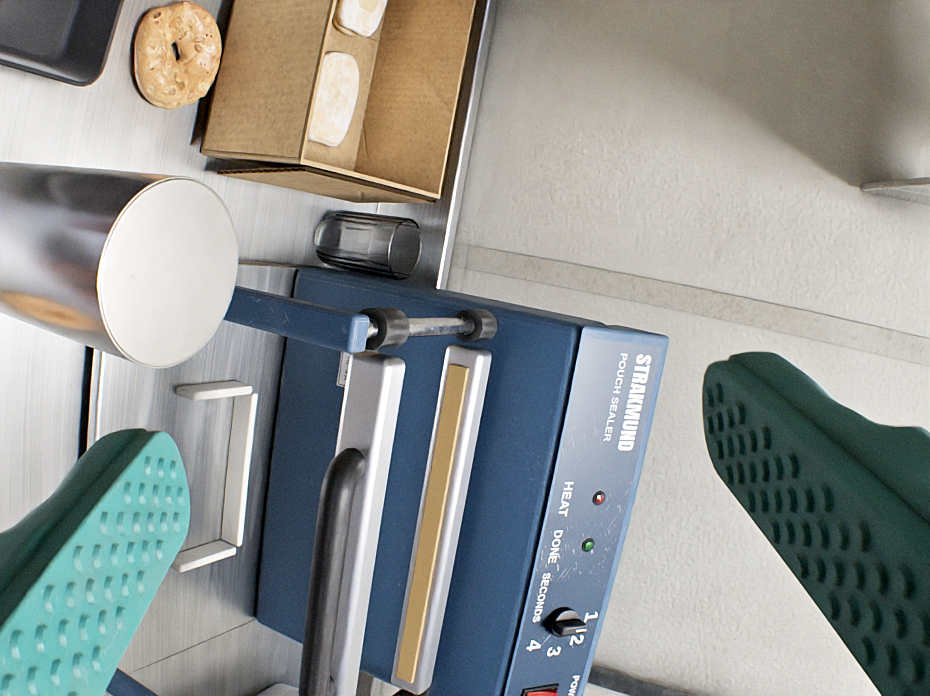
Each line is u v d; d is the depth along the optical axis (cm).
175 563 68.9
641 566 84.8
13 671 5.7
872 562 6.2
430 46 82.6
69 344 58.5
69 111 53.2
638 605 85.1
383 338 52.1
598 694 87.3
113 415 61.2
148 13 56.2
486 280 91.7
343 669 55.6
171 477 10.8
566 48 86.2
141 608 8.9
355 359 53.7
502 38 89.6
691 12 79.6
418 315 73.0
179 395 67.3
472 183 92.0
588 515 70.6
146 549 9.3
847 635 6.8
